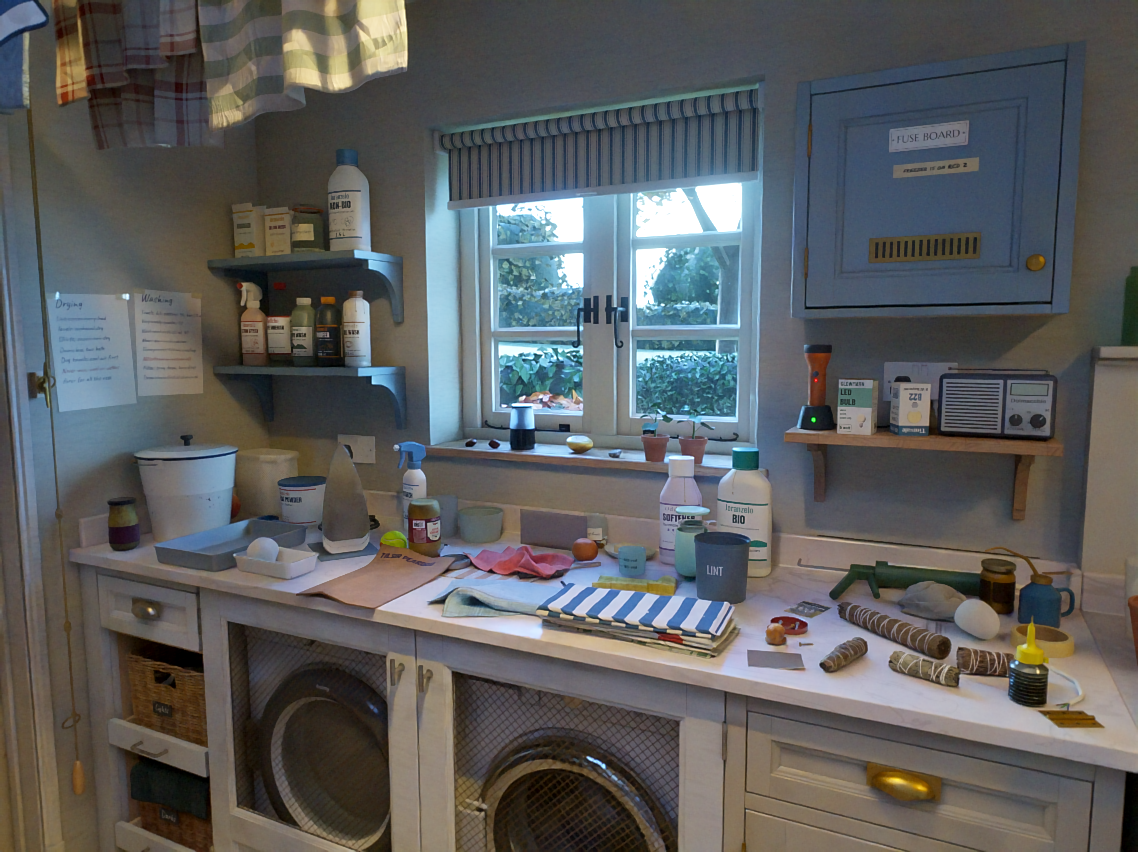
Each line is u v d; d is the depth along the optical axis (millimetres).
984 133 1455
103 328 2051
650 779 1466
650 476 1982
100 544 2044
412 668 1552
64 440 1974
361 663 1623
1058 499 1589
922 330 1671
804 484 1813
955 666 1261
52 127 1915
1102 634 1395
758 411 1844
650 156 1981
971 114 1462
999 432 1483
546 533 1988
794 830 1234
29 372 1892
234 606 1767
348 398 2402
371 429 2374
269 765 1871
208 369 2350
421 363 2266
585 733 1519
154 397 2194
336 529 1921
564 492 2097
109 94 1386
